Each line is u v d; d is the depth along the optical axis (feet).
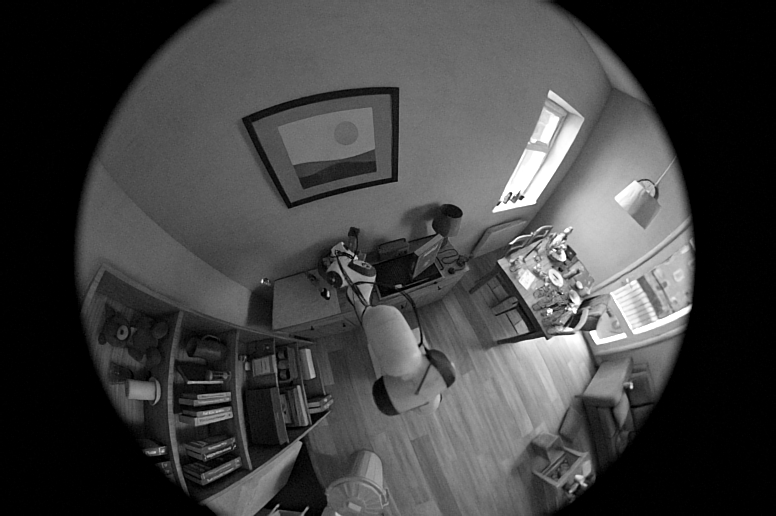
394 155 2.148
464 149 2.399
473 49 0.964
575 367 3.365
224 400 1.215
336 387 4.188
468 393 3.835
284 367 3.238
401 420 3.526
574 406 2.441
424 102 1.604
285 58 0.772
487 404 3.499
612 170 2.026
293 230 2.749
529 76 1.190
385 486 2.116
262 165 1.638
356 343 5.101
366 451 2.868
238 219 2.072
